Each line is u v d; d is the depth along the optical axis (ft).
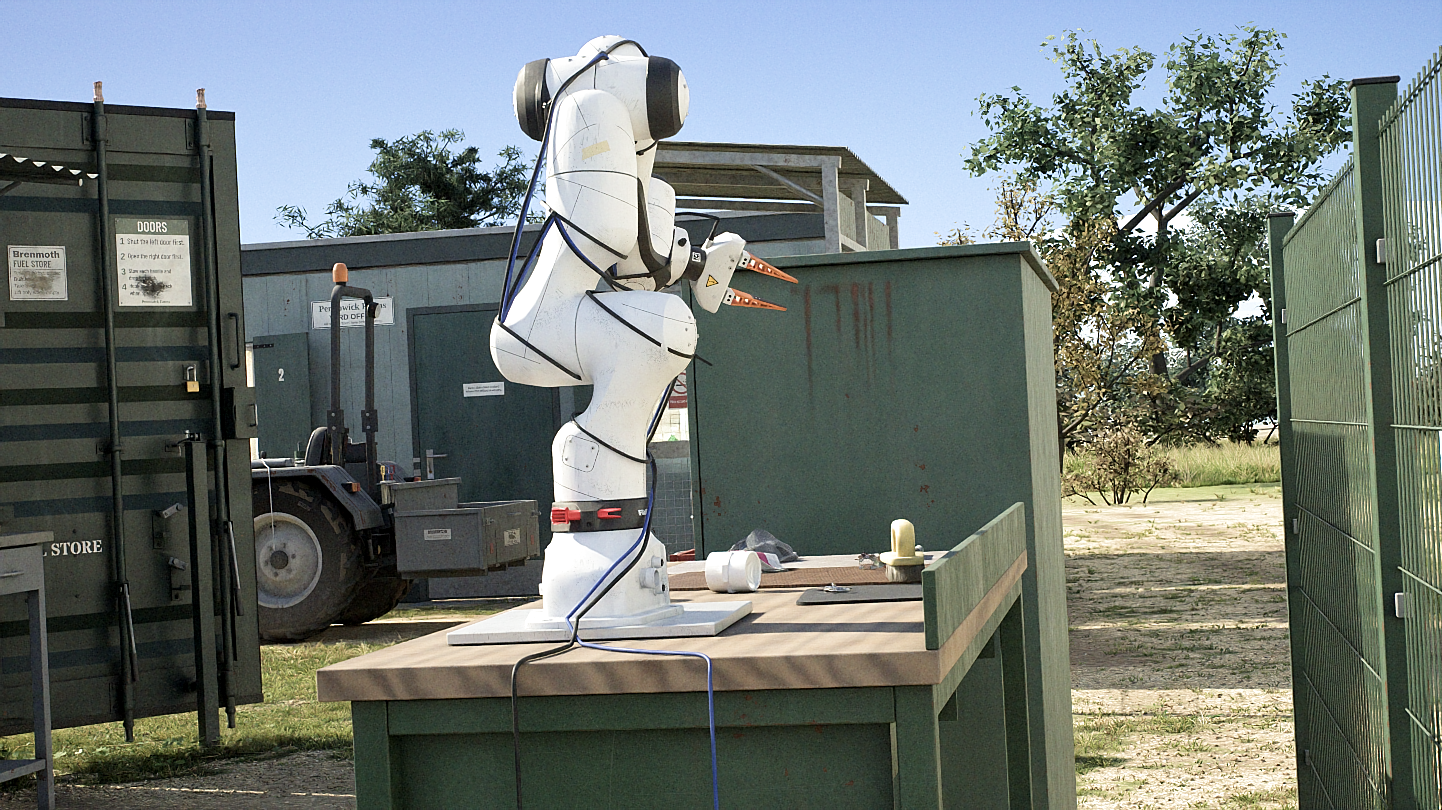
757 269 10.876
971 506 13.923
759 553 11.765
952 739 13.947
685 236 10.679
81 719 27.020
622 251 8.784
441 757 7.841
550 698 7.646
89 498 27.357
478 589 52.160
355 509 42.428
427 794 7.851
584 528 8.552
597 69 9.039
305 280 52.942
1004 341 13.883
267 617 42.905
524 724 7.664
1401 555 10.266
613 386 8.585
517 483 51.987
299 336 52.224
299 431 52.279
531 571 51.923
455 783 7.832
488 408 52.113
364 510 42.652
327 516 42.662
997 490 13.893
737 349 14.194
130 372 27.672
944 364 13.952
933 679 7.340
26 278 26.831
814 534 14.105
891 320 14.013
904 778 7.423
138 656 27.617
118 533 27.291
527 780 7.784
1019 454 13.867
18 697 26.533
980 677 13.914
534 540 45.806
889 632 8.032
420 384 52.417
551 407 51.834
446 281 52.310
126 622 27.170
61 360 27.114
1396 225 9.794
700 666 7.483
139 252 27.805
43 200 27.105
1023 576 13.864
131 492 27.737
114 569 27.439
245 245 53.157
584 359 8.637
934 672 7.339
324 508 42.678
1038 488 14.597
